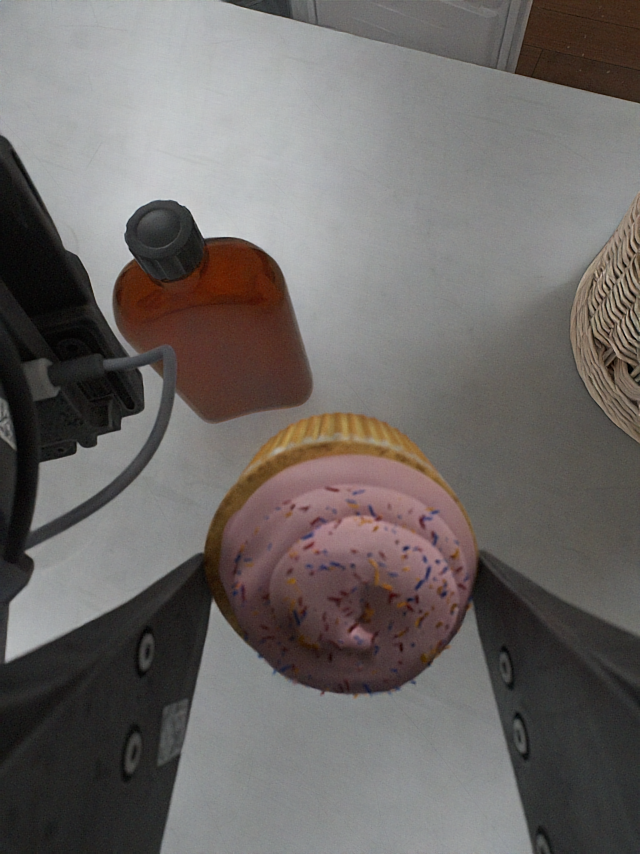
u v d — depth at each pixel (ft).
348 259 1.649
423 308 1.589
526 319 1.553
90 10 1.984
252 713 1.359
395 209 1.678
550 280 1.576
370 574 0.376
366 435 0.460
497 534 1.415
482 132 1.719
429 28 3.987
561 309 1.552
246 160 1.769
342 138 1.758
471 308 1.576
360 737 1.325
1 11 2.019
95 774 0.283
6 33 1.991
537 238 1.613
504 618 0.403
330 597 0.381
